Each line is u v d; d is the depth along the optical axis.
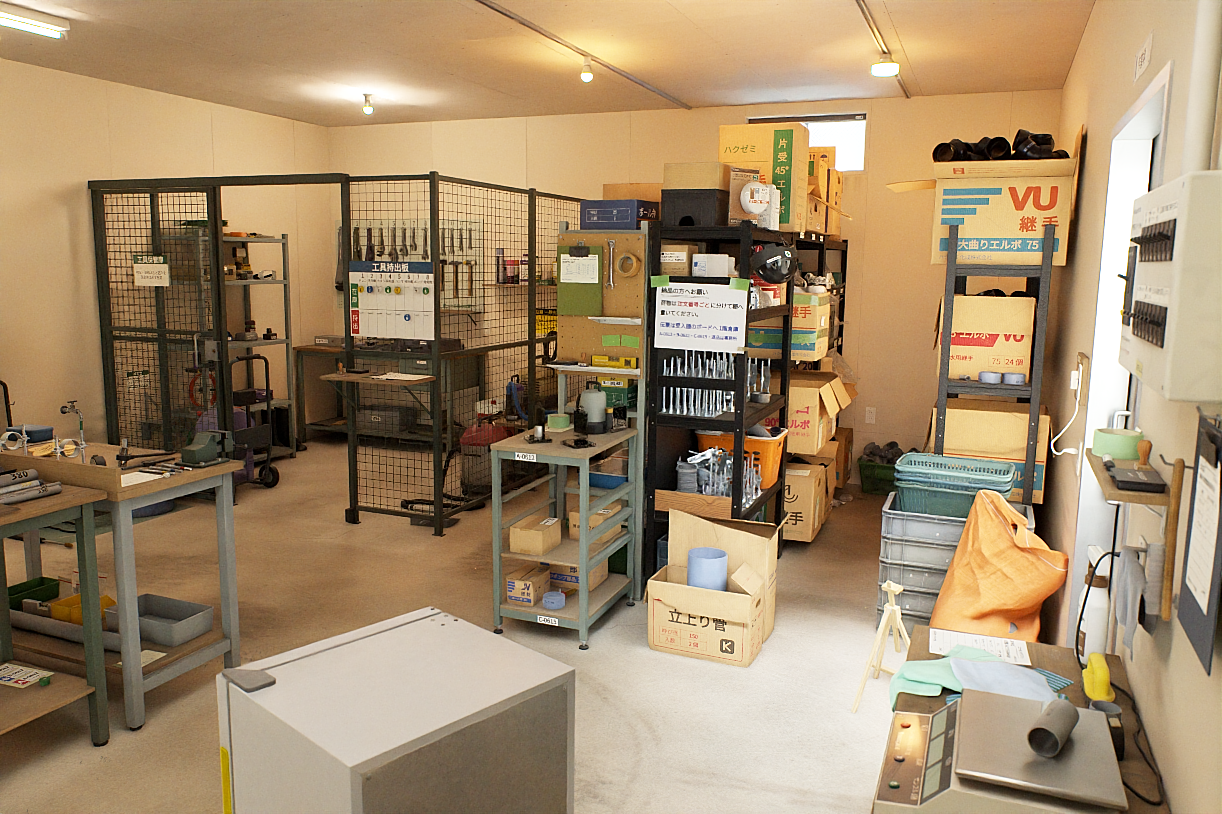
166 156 6.698
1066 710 1.475
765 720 3.298
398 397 8.374
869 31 4.645
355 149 8.199
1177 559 1.595
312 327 8.273
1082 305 3.613
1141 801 1.508
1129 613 1.656
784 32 4.691
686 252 4.154
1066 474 3.746
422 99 6.798
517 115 7.483
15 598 3.707
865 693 3.517
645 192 4.555
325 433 8.538
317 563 4.929
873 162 6.546
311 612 4.245
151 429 6.614
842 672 3.696
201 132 6.975
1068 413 3.863
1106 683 1.802
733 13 4.349
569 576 4.218
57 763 2.950
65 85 5.940
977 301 4.257
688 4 4.209
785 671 3.699
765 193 4.106
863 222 6.626
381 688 1.639
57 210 5.950
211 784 2.847
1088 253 3.531
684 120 7.027
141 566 4.840
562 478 4.516
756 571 3.923
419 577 4.734
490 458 6.267
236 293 7.413
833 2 4.143
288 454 7.657
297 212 7.993
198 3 4.301
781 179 4.391
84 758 2.982
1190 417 1.578
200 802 2.752
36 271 5.849
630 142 7.215
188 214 6.918
